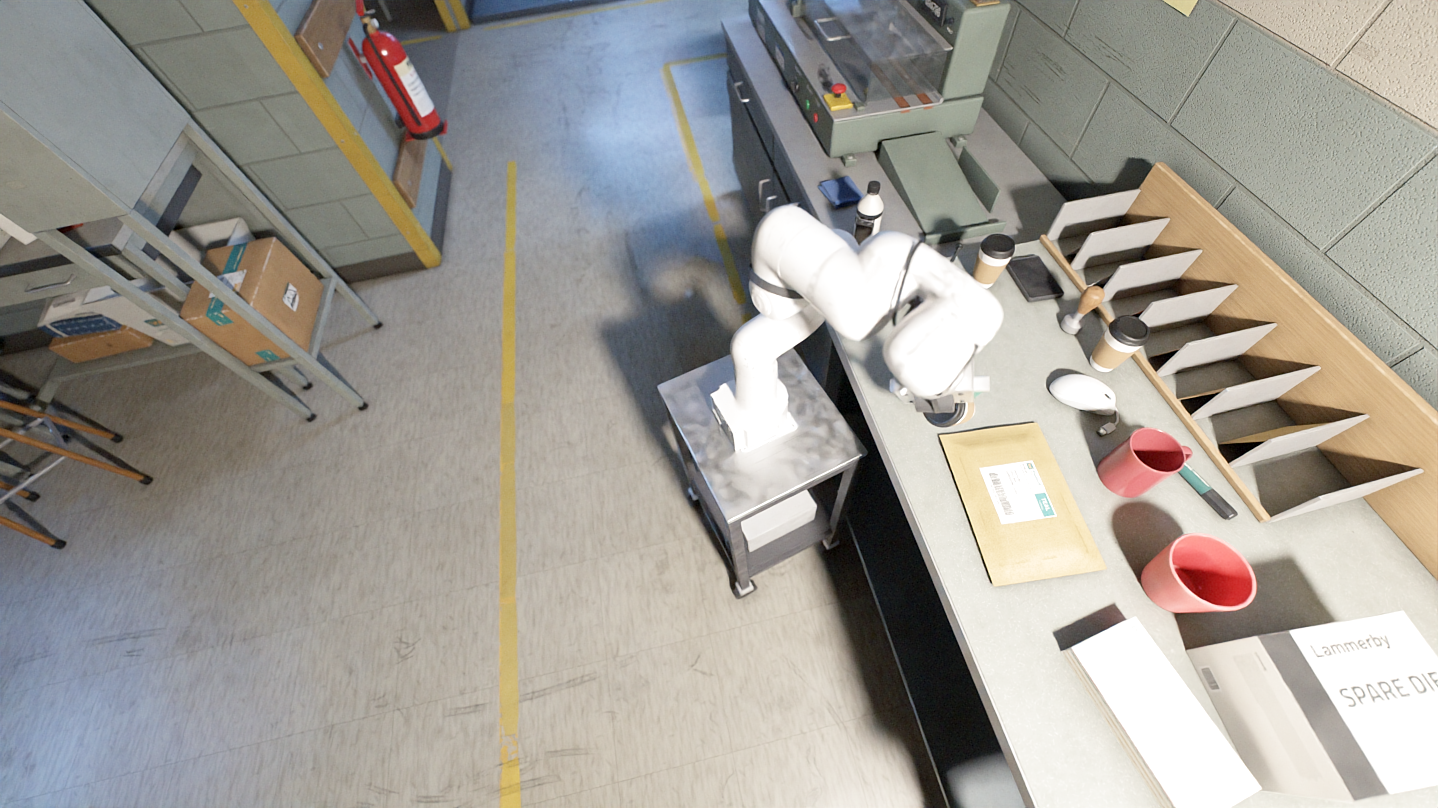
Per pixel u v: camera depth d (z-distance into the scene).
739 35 1.900
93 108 1.197
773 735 1.384
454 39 3.675
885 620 1.315
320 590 1.642
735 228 2.445
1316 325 0.846
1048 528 0.817
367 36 1.899
